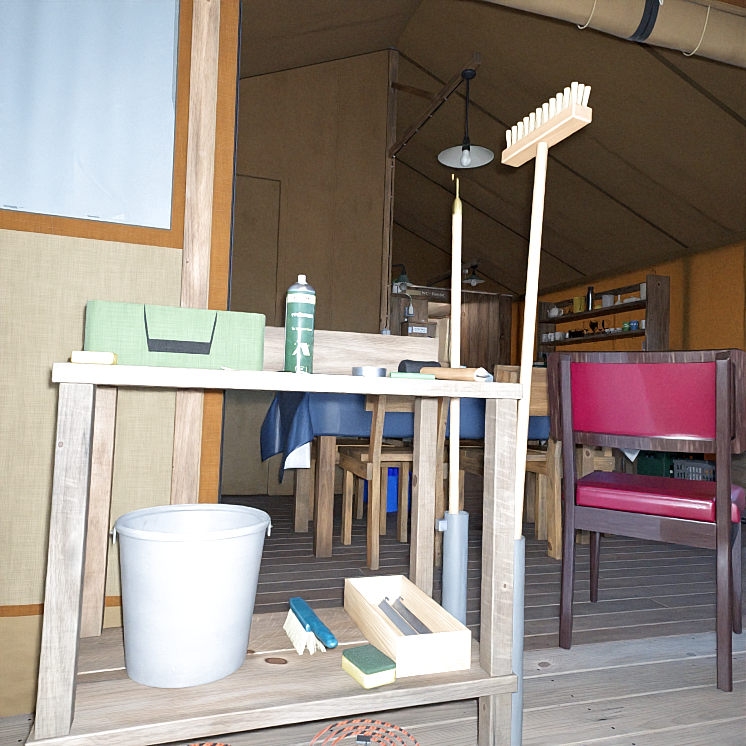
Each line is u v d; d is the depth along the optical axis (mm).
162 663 1017
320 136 4255
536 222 1276
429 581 1457
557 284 7060
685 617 2038
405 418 2646
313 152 4233
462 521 1436
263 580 2255
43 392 1332
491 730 1094
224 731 944
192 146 1376
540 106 4357
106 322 1004
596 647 1752
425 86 4697
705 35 2037
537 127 1297
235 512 1259
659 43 2037
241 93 4092
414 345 1495
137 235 1410
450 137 5163
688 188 4537
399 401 2550
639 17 1958
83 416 897
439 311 9468
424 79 4627
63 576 882
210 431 1448
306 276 4197
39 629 1315
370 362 1457
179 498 1342
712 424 1590
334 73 4301
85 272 1369
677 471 4831
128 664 1055
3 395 1317
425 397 1470
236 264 4030
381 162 4392
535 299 1264
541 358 6862
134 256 1409
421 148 5525
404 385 1059
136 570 1025
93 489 1229
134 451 1389
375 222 4365
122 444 1384
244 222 4065
